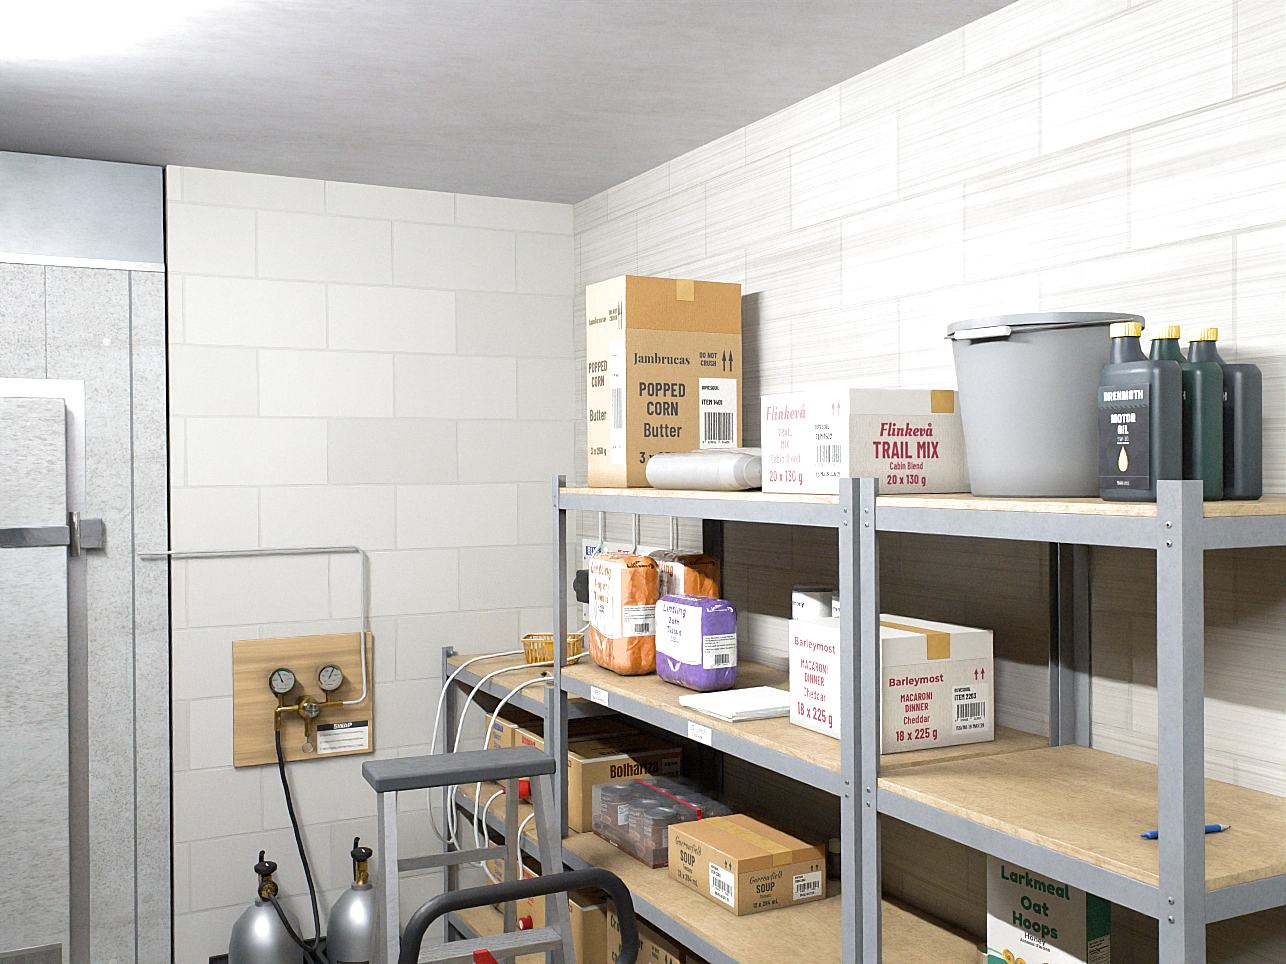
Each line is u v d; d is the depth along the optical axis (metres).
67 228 3.441
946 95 2.508
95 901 3.466
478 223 3.958
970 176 2.449
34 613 3.299
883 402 2.124
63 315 3.421
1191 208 2.002
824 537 2.890
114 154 3.421
